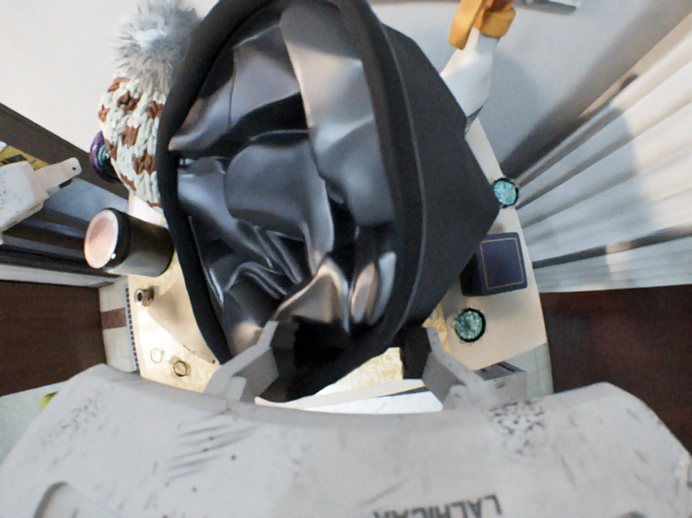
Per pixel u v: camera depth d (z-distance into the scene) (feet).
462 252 0.316
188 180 0.457
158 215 0.995
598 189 0.848
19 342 1.946
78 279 2.967
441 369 0.277
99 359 3.315
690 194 0.486
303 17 0.223
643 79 0.518
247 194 0.393
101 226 0.673
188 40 0.421
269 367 0.305
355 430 0.179
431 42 0.941
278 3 0.244
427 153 0.217
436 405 1.242
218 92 0.353
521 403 0.189
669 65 0.405
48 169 0.460
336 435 0.175
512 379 1.235
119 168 0.539
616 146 0.698
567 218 1.133
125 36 0.334
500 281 0.713
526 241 1.575
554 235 1.267
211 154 0.415
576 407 0.169
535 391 3.080
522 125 1.754
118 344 3.519
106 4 0.419
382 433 0.176
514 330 0.843
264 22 0.282
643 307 1.554
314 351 0.445
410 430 0.177
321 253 0.344
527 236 1.550
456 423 0.180
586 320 2.361
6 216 0.327
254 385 0.286
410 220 0.176
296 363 0.323
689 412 0.981
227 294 0.444
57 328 2.640
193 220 0.506
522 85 1.262
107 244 0.659
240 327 0.435
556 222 1.228
